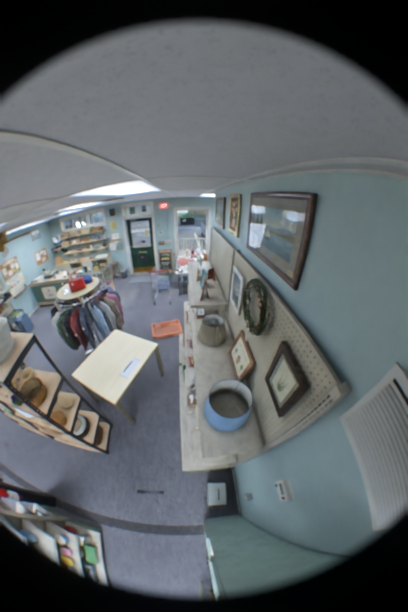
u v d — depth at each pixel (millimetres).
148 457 1629
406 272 180
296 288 623
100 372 1867
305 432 502
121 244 5374
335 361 417
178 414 2184
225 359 1266
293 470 498
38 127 74
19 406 795
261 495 710
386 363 233
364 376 297
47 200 703
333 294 432
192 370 2107
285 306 651
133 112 139
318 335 507
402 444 105
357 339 337
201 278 1889
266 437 738
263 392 837
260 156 380
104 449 1550
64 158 235
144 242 5631
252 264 1094
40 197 540
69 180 456
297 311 636
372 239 261
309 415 431
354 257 333
